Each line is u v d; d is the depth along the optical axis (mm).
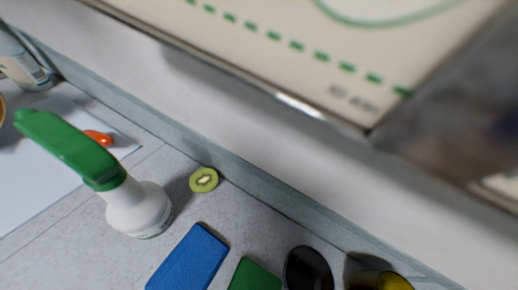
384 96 64
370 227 237
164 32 94
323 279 279
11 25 378
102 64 301
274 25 66
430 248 207
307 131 181
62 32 295
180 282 231
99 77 334
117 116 412
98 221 266
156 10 87
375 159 164
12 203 255
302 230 332
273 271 276
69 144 114
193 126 290
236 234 300
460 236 175
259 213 335
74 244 242
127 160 344
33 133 116
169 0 81
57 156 109
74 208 270
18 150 306
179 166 362
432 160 64
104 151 126
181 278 233
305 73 72
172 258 244
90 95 441
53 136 116
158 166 351
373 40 55
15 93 387
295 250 298
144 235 236
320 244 322
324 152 188
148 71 248
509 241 153
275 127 199
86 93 446
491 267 182
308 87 75
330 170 202
